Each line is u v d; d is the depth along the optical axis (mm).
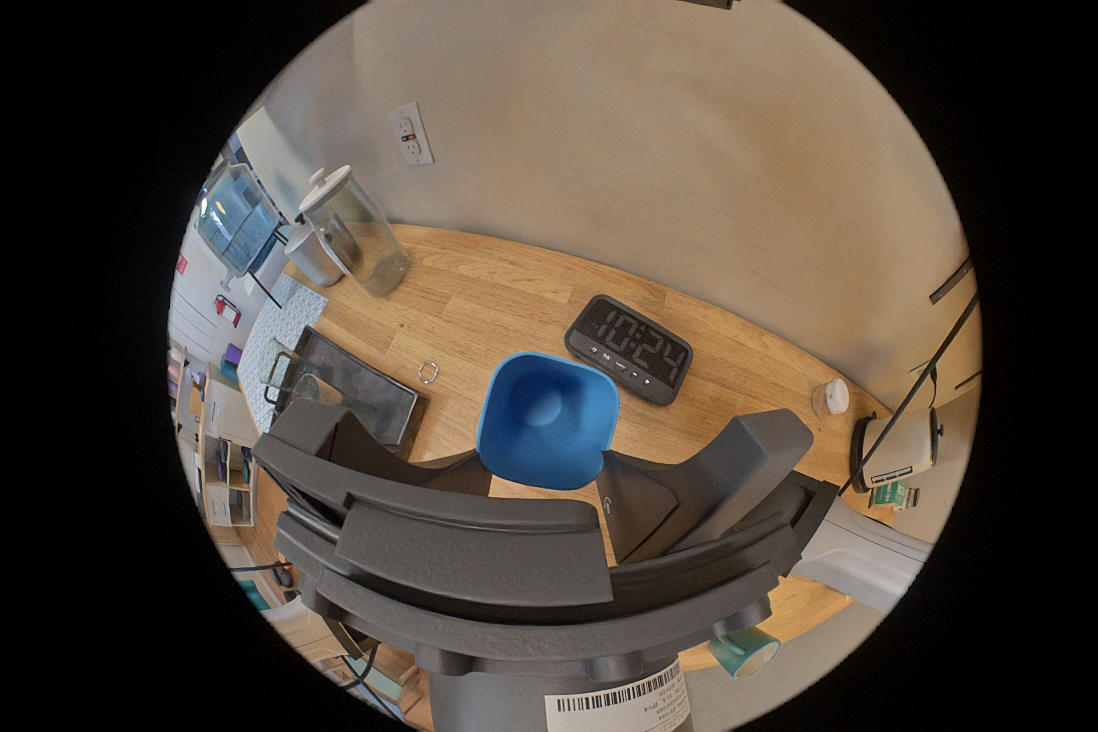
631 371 271
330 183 144
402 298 331
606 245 350
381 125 187
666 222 274
